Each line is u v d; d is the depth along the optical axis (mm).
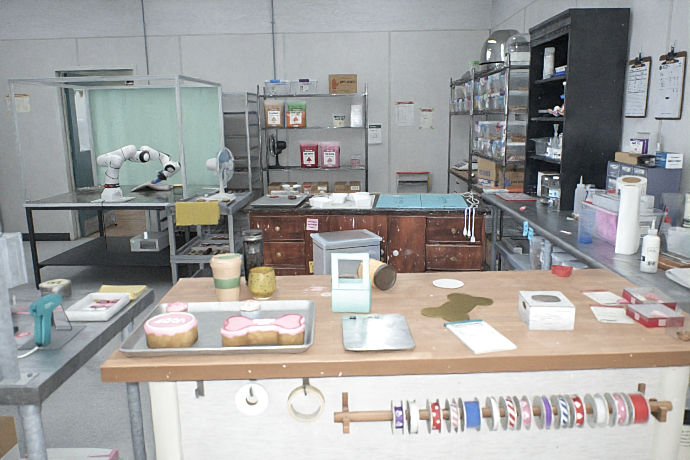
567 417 1308
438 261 3588
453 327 1406
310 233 3673
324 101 6415
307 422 1381
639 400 1321
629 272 1948
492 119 6180
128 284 4963
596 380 1418
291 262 3740
